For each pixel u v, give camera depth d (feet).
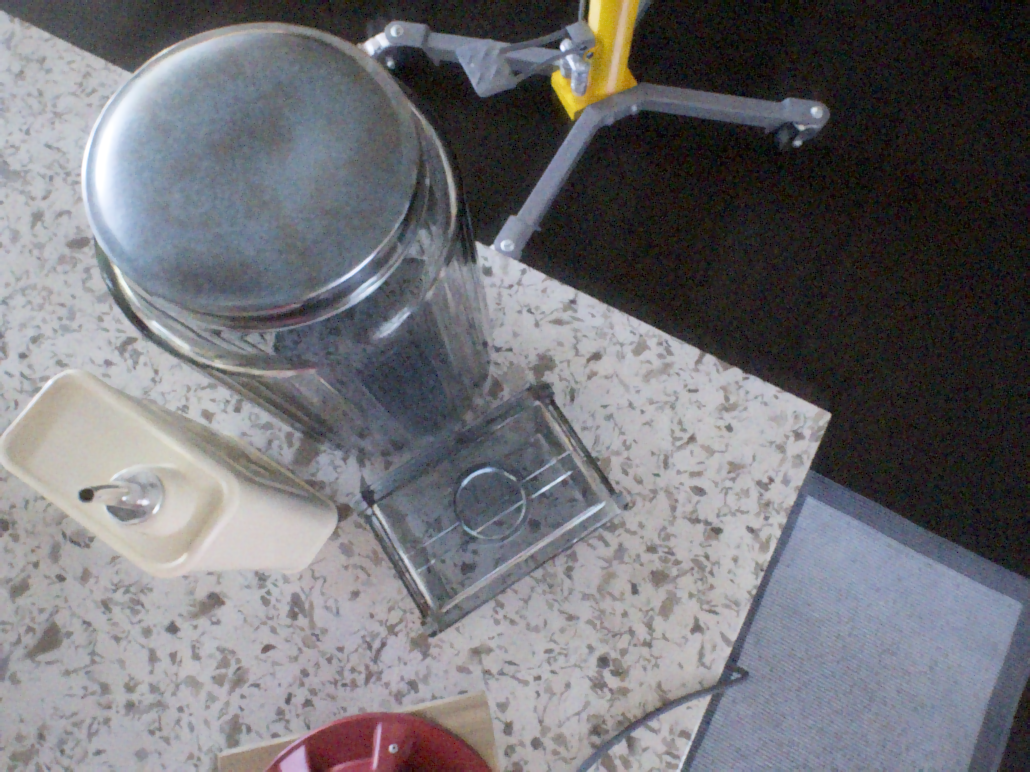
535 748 1.645
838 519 4.729
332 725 1.582
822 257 5.246
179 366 1.876
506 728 1.655
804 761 4.342
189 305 0.943
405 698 1.670
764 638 4.527
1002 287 5.199
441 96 5.572
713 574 1.751
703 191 5.378
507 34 5.731
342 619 1.714
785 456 1.831
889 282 5.199
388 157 0.996
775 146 5.488
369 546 1.760
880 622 4.560
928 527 4.736
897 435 4.899
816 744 4.368
